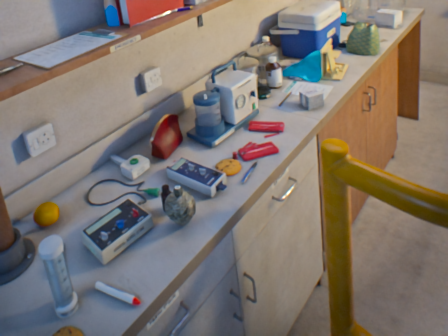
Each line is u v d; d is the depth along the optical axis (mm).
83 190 1415
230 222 1176
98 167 1538
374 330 1640
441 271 1839
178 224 1153
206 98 1554
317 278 1773
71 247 1165
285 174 1458
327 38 2237
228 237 1212
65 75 1421
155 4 1449
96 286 1008
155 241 1136
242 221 1264
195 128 1621
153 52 1731
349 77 1942
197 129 1594
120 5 1398
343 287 1248
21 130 1316
